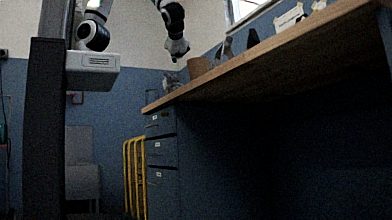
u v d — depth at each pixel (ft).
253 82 3.203
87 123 6.922
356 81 3.163
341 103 3.355
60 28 2.885
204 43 7.141
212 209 3.958
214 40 6.685
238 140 4.473
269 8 4.904
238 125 4.543
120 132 7.280
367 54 2.317
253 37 2.765
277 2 4.708
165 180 4.169
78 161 6.545
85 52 3.006
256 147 4.615
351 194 3.171
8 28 6.443
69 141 6.560
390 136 2.781
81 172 5.210
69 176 5.080
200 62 3.607
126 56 7.879
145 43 8.265
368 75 3.009
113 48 7.747
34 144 2.461
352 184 3.178
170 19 3.057
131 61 7.917
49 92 2.639
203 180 4.008
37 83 2.608
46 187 2.409
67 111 6.747
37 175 2.402
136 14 8.353
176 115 4.066
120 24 8.022
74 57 2.939
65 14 2.941
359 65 2.680
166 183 4.126
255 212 4.299
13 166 5.804
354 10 1.479
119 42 7.876
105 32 3.424
